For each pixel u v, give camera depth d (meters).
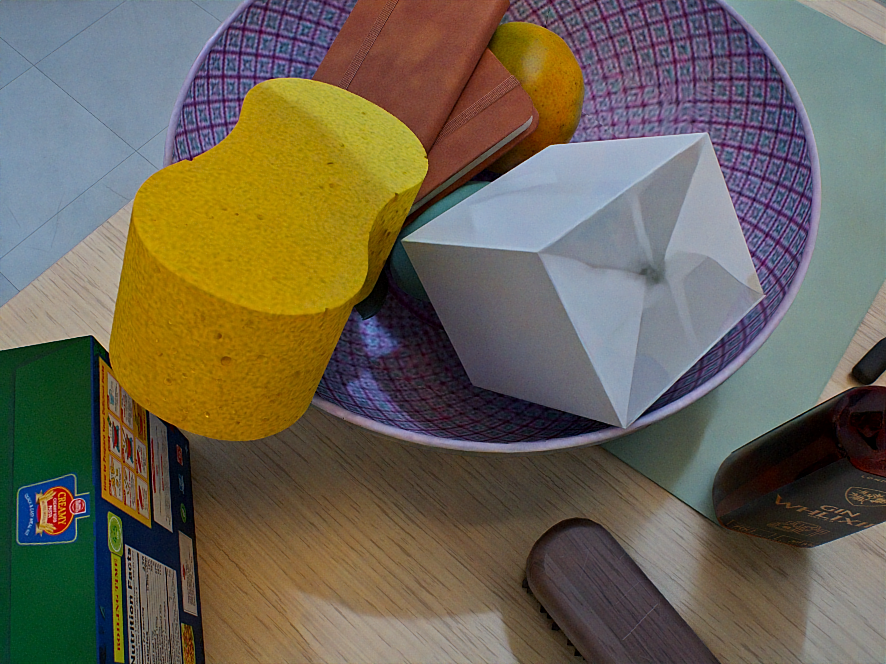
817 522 0.342
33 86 1.463
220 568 0.385
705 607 0.379
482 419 0.378
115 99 1.450
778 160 0.390
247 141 0.295
